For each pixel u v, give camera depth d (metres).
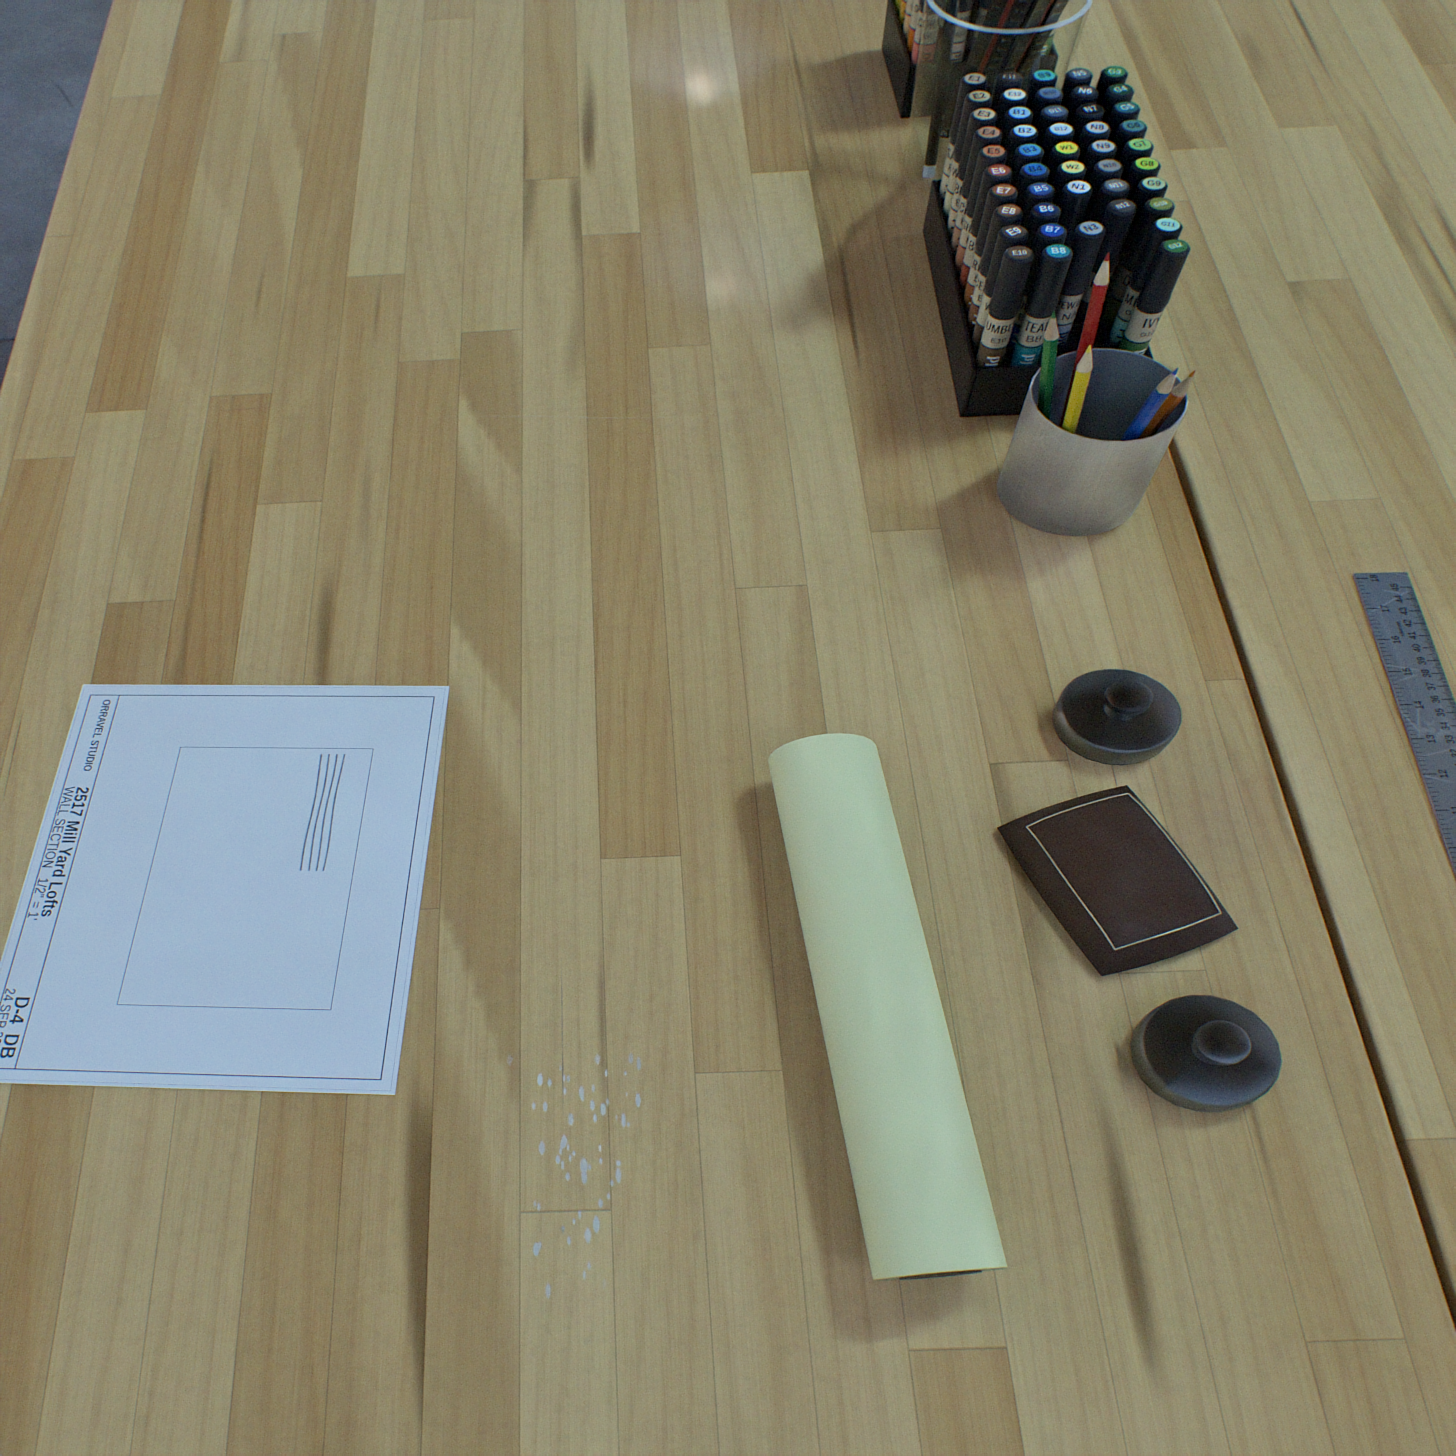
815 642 0.803
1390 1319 0.597
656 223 1.006
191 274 1.008
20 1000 0.714
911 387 0.905
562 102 1.090
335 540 0.865
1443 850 0.711
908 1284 0.616
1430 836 0.715
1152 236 0.776
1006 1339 0.602
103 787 0.779
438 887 0.734
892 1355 0.601
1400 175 0.987
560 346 0.945
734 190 1.021
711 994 0.694
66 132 2.678
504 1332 0.616
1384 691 0.763
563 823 0.750
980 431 0.881
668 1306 0.618
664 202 1.018
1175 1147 0.641
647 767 0.765
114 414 0.936
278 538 0.869
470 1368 0.609
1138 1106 0.652
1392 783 0.733
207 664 0.821
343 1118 0.672
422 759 0.776
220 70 1.142
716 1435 0.589
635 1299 0.620
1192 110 1.039
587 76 1.106
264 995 0.707
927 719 0.771
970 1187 0.591
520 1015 0.694
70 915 0.738
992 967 0.692
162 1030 0.700
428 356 0.947
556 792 0.761
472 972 0.708
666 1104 0.666
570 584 0.836
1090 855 0.695
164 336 0.974
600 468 0.884
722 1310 0.615
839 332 0.936
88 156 1.091
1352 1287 0.604
